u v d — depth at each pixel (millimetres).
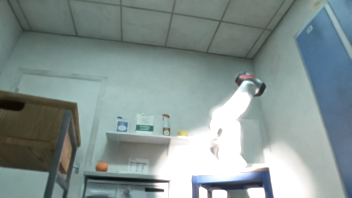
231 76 3052
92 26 2746
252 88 1365
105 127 2380
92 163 2176
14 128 704
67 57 2716
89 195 1518
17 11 2518
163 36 2901
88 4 2457
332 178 1704
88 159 2176
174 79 2851
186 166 2339
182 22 2690
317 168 1869
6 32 2447
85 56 2772
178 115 2613
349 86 1110
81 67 2684
